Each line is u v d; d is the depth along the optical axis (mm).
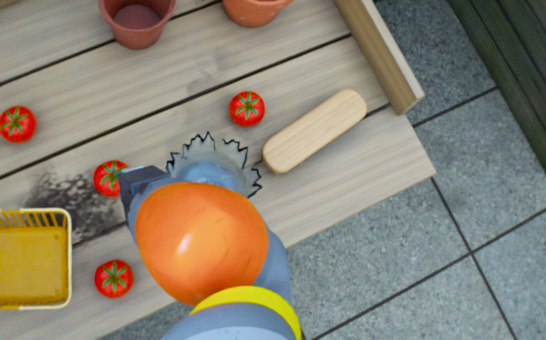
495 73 2203
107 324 989
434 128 2143
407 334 1950
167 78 1108
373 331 1934
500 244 2080
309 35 1178
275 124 1122
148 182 841
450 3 2266
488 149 2161
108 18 1011
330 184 1112
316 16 1190
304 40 1173
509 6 2003
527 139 2189
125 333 1806
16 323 964
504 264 2065
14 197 1012
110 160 1022
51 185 1028
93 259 1010
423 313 1976
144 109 1087
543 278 2078
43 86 1066
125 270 975
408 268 2004
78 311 986
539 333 2026
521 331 2017
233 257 656
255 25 1147
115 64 1098
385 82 1155
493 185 2130
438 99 2174
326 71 1165
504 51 2112
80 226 1019
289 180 1101
